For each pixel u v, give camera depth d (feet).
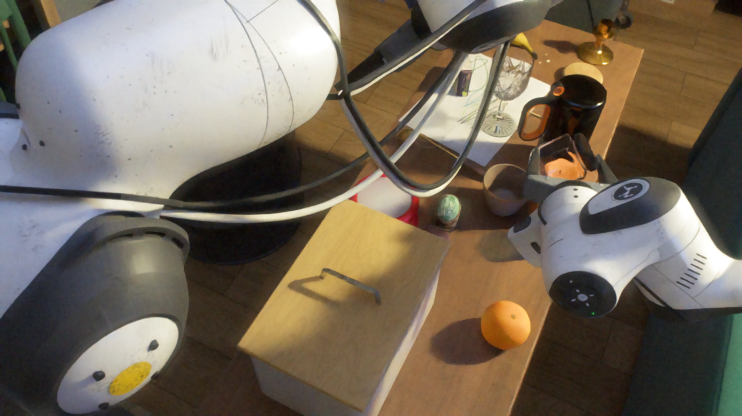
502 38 1.777
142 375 1.096
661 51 8.912
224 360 5.958
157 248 1.099
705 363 3.658
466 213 3.882
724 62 8.788
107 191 1.074
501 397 3.172
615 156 7.658
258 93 1.161
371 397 2.623
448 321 3.427
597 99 3.594
